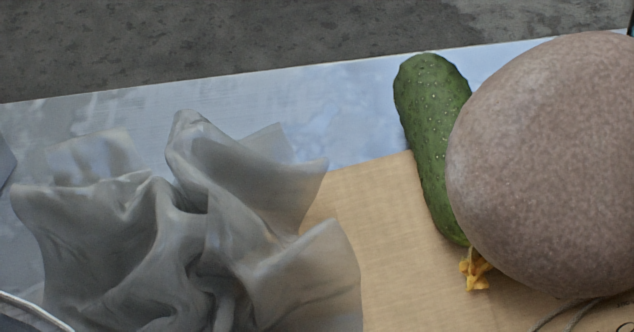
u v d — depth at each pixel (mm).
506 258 743
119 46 2152
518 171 727
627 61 749
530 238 730
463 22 2064
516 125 730
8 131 946
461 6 2083
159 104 937
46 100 957
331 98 915
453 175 749
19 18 2226
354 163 882
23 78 2148
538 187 728
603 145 739
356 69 926
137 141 922
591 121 739
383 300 816
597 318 786
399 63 923
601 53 749
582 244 731
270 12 2140
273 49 2095
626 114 744
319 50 2079
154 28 2161
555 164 731
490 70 907
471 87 901
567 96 737
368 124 898
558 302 796
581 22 2027
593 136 738
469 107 754
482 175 732
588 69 742
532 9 2057
